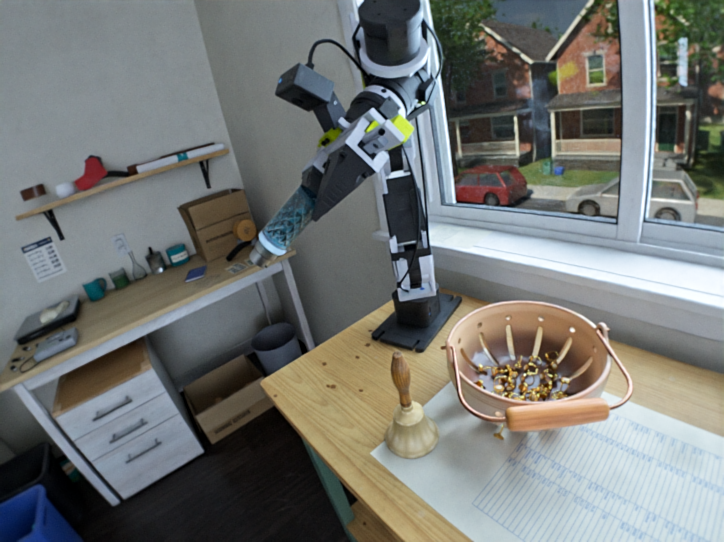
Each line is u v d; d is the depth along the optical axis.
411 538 0.338
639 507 0.293
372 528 0.814
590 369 0.453
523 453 0.403
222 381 1.760
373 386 0.587
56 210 1.359
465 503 0.362
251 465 1.349
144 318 1.157
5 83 1.109
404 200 0.627
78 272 1.469
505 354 0.566
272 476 1.284
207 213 1.565
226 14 1.307
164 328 1.794
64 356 0.996
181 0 1.485
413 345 0.657
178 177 1.696
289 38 1.041
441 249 0.849
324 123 0.331
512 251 0.738
